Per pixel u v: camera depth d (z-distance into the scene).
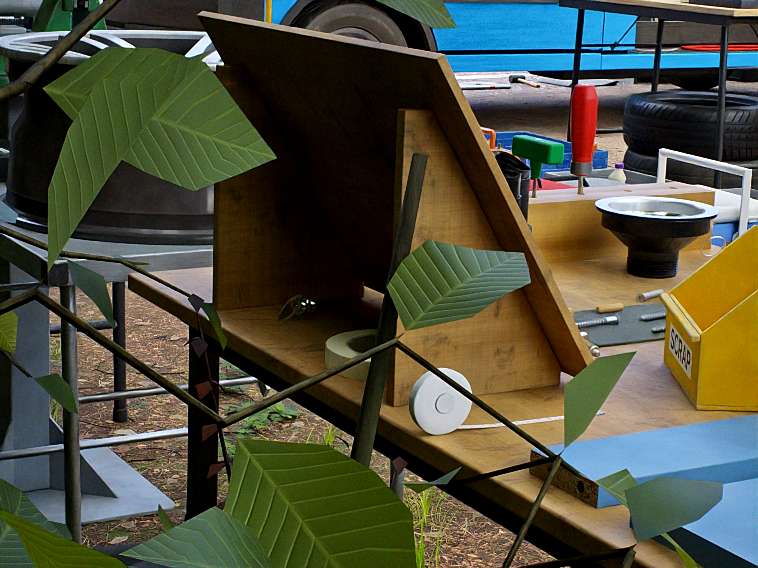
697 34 9.241
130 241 2.198
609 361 0.570
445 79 1.233
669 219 1.772
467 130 1.258
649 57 8.724
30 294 0.628
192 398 0.619
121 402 3.719
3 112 3.089
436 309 0.688
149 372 0.622
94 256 1.238
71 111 0.681
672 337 1.447
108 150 0.633
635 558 1.033
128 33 2.604
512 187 1.627
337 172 1.550
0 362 3.231
